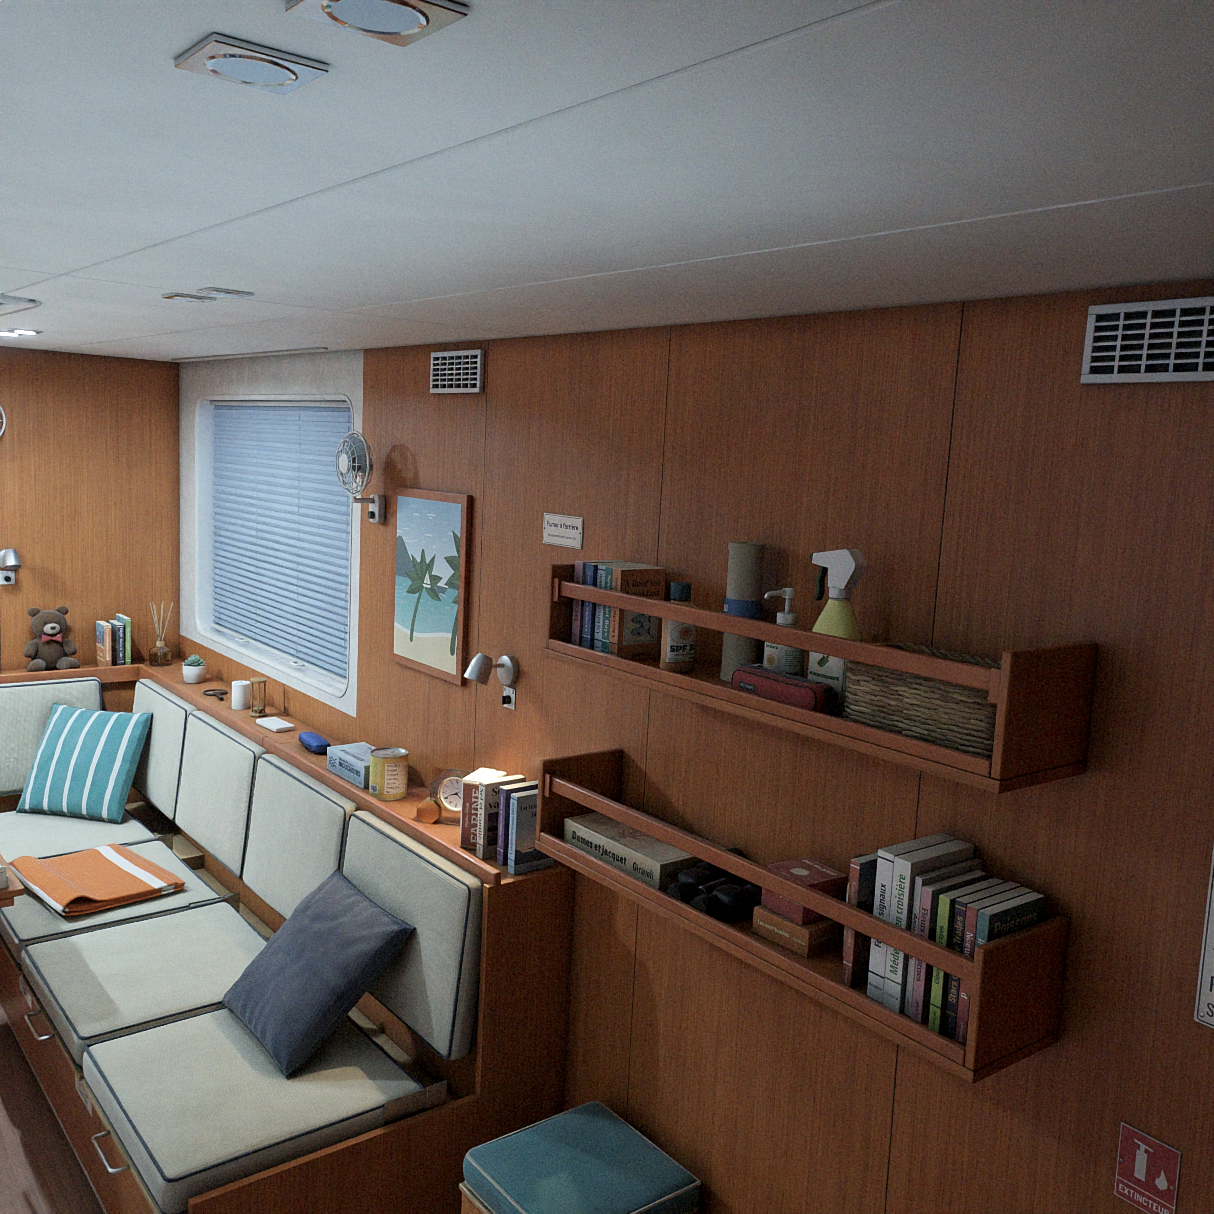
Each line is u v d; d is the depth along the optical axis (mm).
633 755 2424
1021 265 1425
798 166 993
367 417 3321
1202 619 1493
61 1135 3000
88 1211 2722
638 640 2217
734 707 1877
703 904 1975
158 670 4474
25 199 1347
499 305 2092
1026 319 1669
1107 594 1591
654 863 2111
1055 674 1544
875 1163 1960
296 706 3816
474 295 1969
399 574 3175
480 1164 2272
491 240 1428
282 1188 2255
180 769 3911
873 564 1903
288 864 3161
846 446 1938
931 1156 1868
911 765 1604
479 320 2366
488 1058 2524
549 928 2580
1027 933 1593
